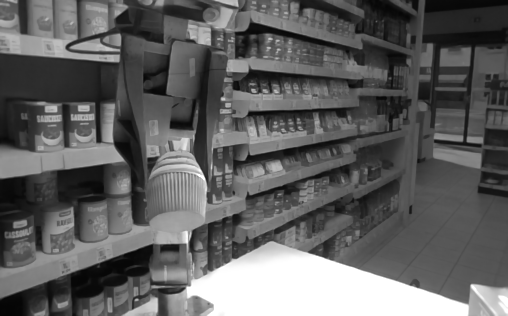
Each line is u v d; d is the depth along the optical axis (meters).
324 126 2.576
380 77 3.275
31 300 1.186
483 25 10.026
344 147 2.856
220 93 0.422
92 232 1.329
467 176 6.695
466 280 2.939
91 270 1.540
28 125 1.171
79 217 1.336
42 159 1.128
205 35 1.647
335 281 1.052
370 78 3.116
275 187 2.256
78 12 1.263
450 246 3.588
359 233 3.226
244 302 0.935
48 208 1.249
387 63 3.385
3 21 1.048
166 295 0.777
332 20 2.519
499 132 5.611
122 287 1.435
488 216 4.512
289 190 2.375
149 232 1.465
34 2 1.113
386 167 3.929
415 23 11.059
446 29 10.574
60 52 1.138
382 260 3.246
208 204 1.815
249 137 1.898
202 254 1.767
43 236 1.234
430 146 8.332
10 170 1.062
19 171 1.080
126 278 1.486
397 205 4.010
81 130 1.253
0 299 1.492
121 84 0.395
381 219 3.653
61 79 1.597
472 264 3.220
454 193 5.517
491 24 9.915
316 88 2.423
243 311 0.897
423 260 3.270
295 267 1.128
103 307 1.393
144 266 1.586
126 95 0.401
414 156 4.371
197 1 0.395
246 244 1.993
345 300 0.958
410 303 0.953
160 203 0.357
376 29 3.148
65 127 1.258
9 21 1.059
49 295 1.250
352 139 2.973
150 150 1.429
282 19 1.996
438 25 10.690
